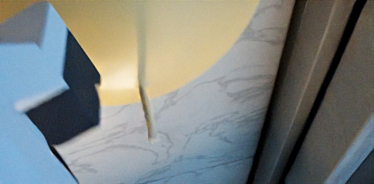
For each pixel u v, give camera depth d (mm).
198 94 431
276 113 486
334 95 367
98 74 94
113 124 450
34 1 145
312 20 335
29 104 76
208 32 156
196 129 495
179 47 155
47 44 80
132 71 157
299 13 357
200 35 155
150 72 159
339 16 305
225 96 444
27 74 68
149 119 159
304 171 487
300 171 501
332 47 337
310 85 382
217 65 395
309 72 366
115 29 146
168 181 616
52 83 74
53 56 80
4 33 90
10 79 62
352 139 350
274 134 512
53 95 81
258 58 397
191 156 556
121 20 145
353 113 339
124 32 147
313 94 398
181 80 171
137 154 521
